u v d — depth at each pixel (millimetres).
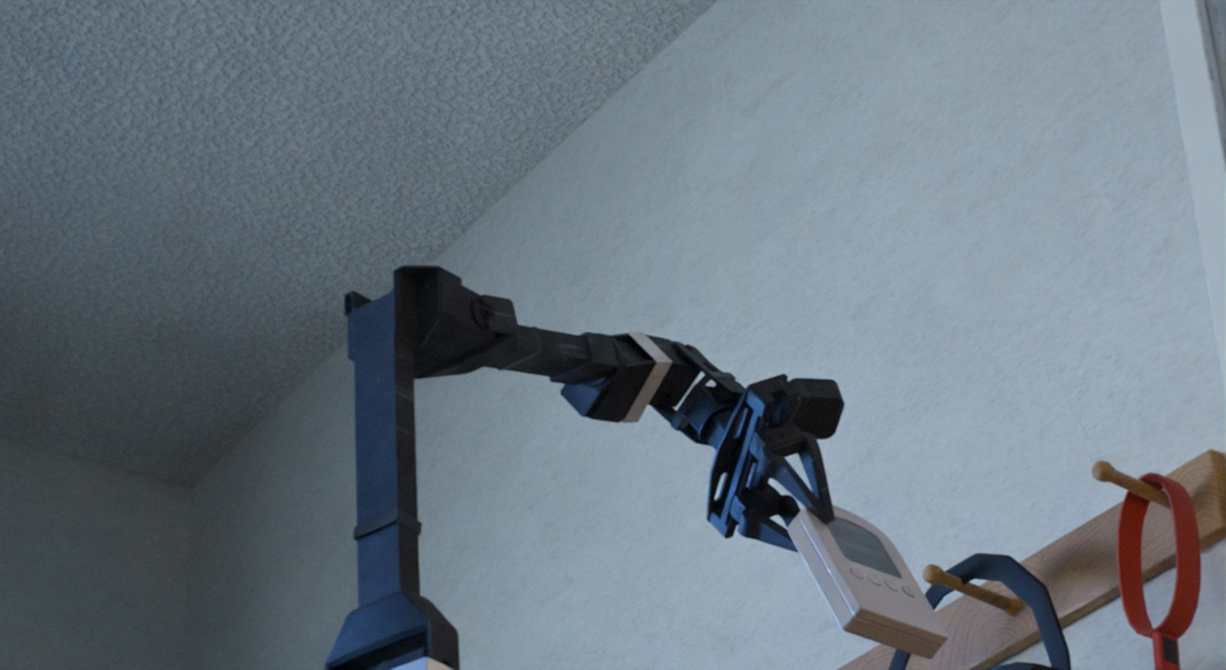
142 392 4008
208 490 4220
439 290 1905
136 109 3375
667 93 3306
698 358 2200
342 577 3726
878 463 2745
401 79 3362
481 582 3383
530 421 3383
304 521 3880
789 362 2928
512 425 3420
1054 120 2645
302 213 3613
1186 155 2441
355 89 3373
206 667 4052
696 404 2183
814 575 2064
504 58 3338
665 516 3059
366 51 3305
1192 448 2361
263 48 3284
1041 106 2668
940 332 2714
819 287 2916
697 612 2954
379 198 3594
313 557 3823
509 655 3277
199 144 3454
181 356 3923
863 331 2826
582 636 3144
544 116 3454
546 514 3288
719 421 2163
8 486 4068
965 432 2638
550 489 3296
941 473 2654
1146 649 2345
